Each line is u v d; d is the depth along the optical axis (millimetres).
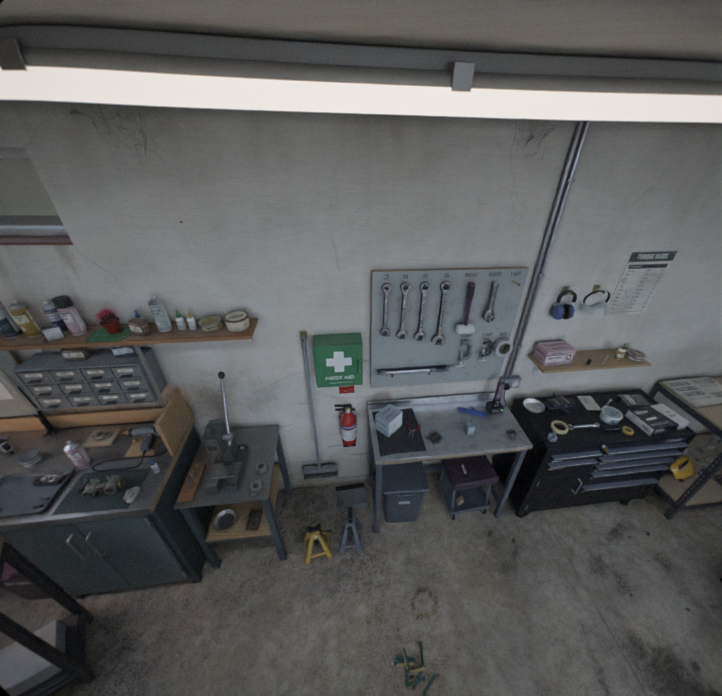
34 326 1591
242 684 1730
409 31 288
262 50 319
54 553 1711
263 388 2100
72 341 1581
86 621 1910
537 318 2080
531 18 254
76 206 1426
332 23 273
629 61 364
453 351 2094
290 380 2093
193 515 1866
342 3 232
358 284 1797
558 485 2265
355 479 2735
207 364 1948
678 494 2510
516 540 2376
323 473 2540
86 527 1631
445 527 2448
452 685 1742
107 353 1775
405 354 2057
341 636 1899
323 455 2527
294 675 1760
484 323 2007
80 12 265
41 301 1625
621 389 2566
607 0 220
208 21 278
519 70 354
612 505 2622
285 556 2244
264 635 1896
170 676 1751
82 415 1992
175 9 254
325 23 273
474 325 2005
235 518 2082
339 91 331
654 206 1773
